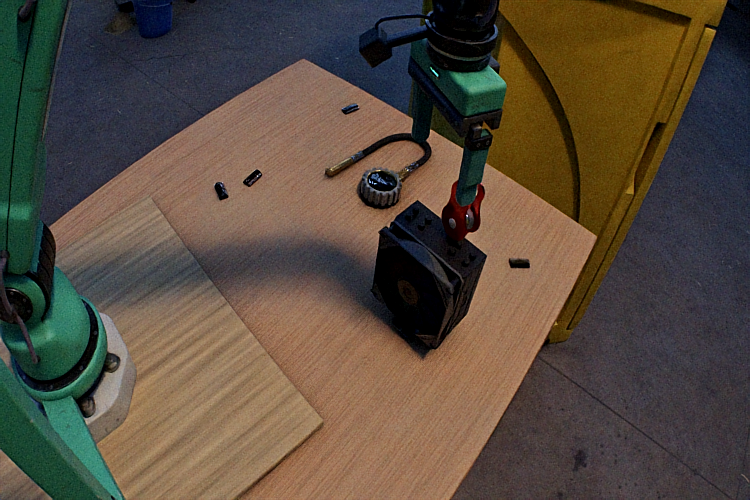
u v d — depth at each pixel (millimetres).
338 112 1049
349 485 594
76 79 2521
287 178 906
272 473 589
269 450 593
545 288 828
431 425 658
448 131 1510
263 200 866
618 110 1140
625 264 2142
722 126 3249
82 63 2633
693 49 1005
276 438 604
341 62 2836
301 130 997
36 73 285
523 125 1170
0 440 231
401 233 659
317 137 988
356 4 3383
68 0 287
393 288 700
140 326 667
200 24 3002
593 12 951
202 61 2712
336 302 758
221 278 755
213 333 681
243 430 604
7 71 272
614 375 1774
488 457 1534
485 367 722
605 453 1575
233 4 3222
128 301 689
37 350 446
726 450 1607
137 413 590
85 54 2701
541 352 1802
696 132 3074
